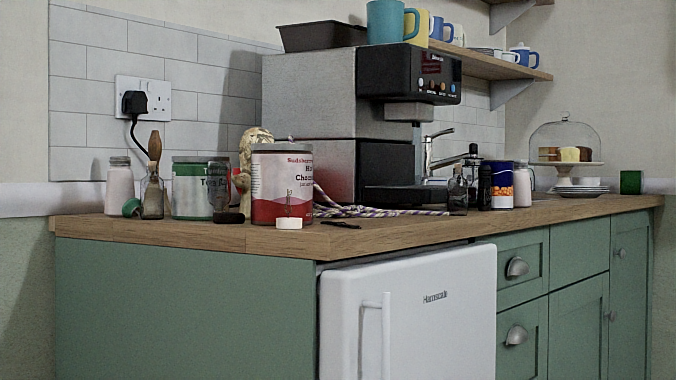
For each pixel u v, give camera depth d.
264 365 1.167
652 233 2.891
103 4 1.544
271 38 1.978
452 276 1.377
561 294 2.043
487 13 3.081
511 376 1.786
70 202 1.469
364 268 1.151
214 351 1.222
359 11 2.314
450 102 1.737
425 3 2.653
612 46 3.003
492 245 1.530
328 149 1.674
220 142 1.820
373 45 1.617
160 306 1.288
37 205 1.413
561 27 3.112
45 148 1.442
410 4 2.567
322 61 1.679
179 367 1.266
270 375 1.160
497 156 3.176
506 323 1.734
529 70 2.864
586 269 2.220
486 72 2.823
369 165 1.670
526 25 3.192
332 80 1.665
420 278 1.279
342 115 1.652
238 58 1.865
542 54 3.157
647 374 2.873
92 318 1.384
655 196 2.764
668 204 2.900
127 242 1.330
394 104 1.685
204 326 1.233
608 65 3.012
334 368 1.111
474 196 1.735
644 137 2.943
